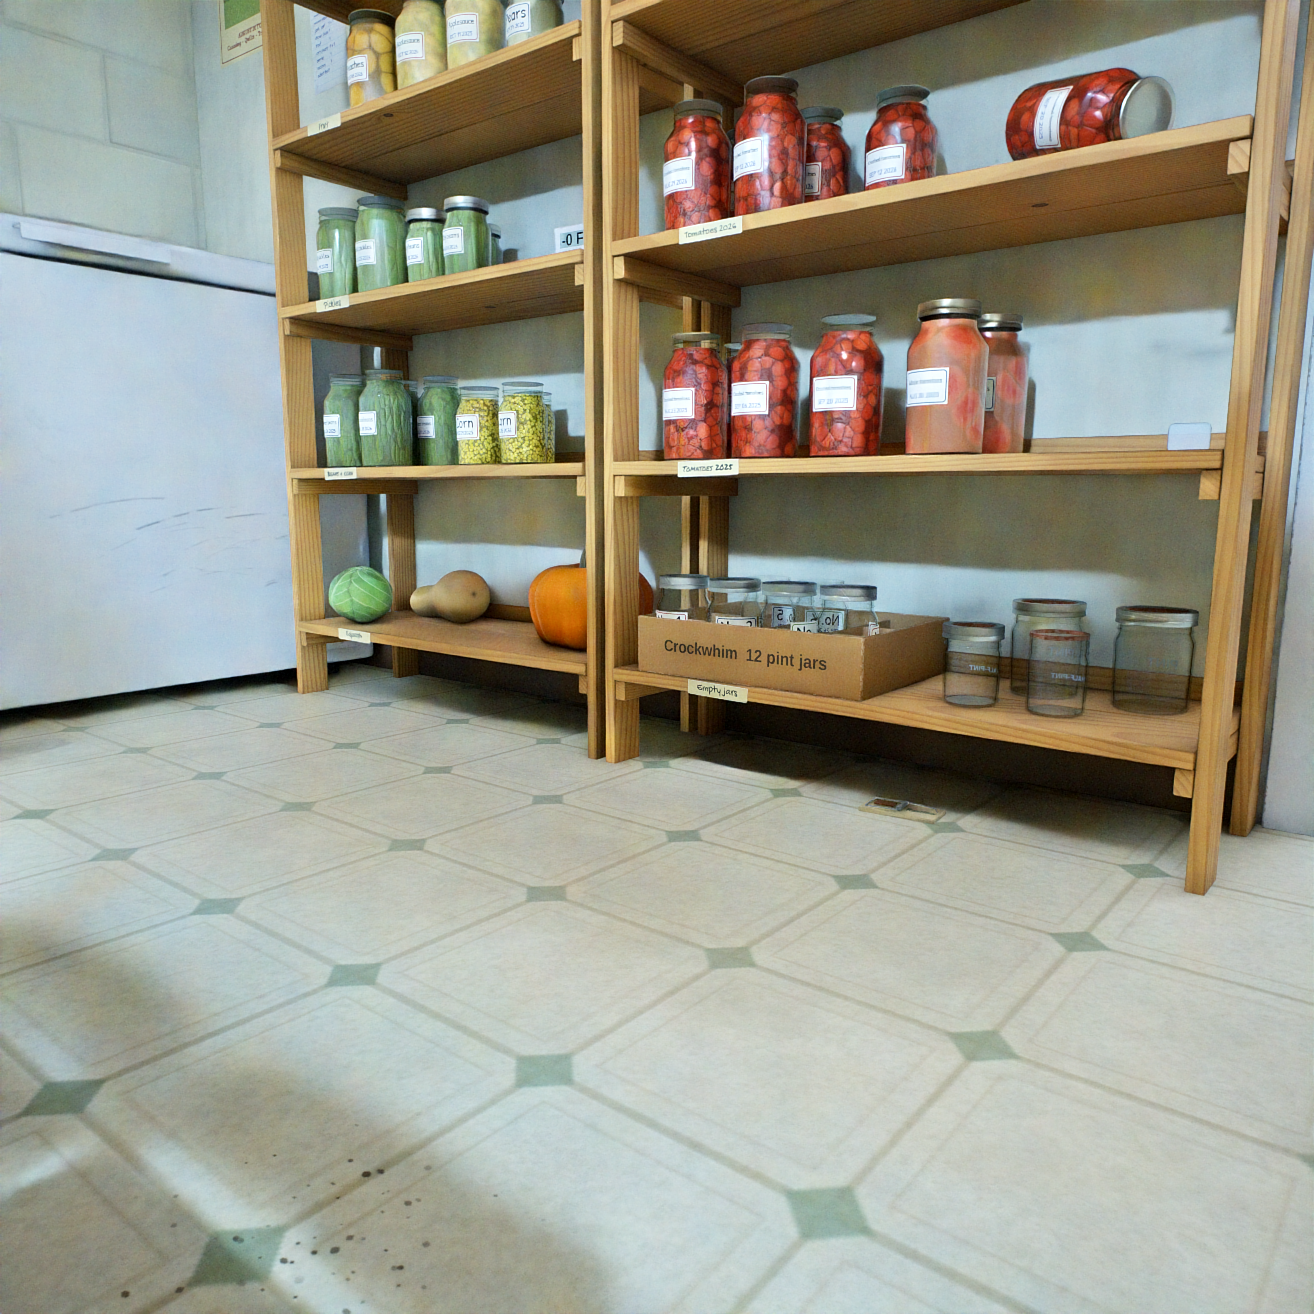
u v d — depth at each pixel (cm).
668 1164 62.1
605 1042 75.9
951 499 145.9
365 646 226.0
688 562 169.1
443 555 218.3
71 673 179.0
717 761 155.1
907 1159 62.7
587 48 140.0
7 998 82.1
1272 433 114.8
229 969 87.2
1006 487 140.8
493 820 126.9
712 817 128.4
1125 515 131.6
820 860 113.5
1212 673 100.8
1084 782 138.4
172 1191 59.6
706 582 145.4
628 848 117.1
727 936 94.0
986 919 97.9
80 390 175.4
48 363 171.2
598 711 155.0
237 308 195.5
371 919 97.5
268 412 202.5
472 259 167.9
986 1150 63.5
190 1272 53.4
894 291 147.4
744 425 135.0
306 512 201.9
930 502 148.0
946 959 89.5
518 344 196.4
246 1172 61.3
